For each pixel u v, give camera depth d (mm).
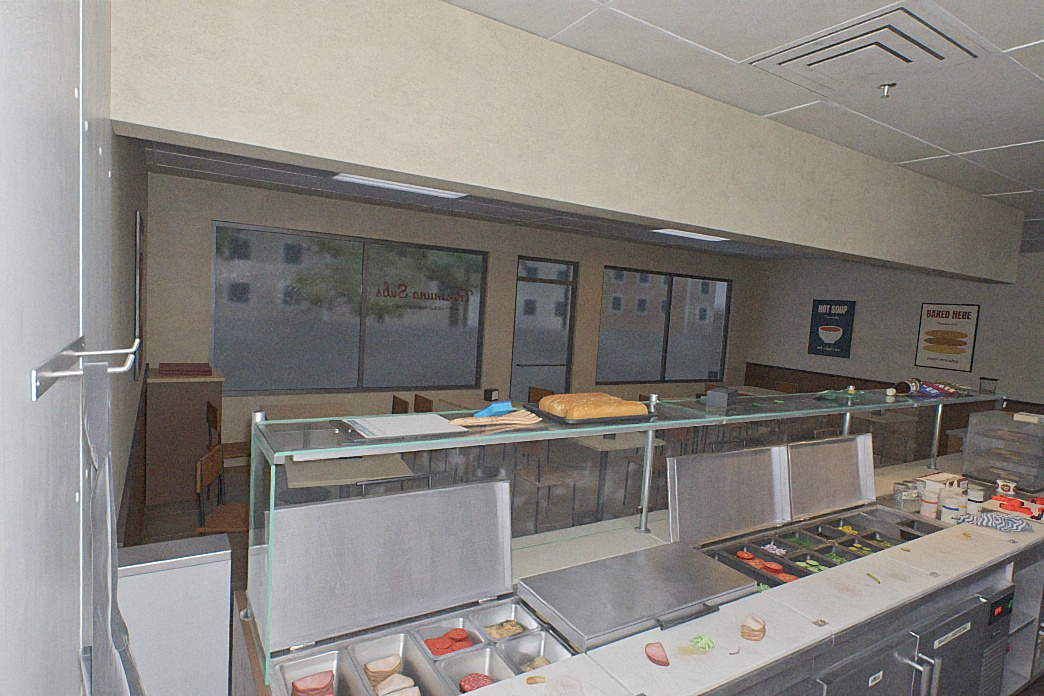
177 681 1684
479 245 6936
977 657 2328
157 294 5262
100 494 689
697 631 1637
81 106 913
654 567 1946
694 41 2000
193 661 1701
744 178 2673
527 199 2162
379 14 1731
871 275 8133
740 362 9763
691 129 2462
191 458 4748
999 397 3348
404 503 1677
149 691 1648
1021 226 4402
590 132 2185
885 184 3321
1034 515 2863
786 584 1962
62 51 746
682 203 2480
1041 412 6541
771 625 1694
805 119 2707
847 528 2674
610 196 2268
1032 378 6621
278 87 1607
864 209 3232
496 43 1942
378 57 1742
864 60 1995
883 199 3326
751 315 9780
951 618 2153
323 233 6020
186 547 1705
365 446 1347
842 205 3115
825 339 8666
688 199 2496
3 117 474
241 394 5766
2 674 490
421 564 1692
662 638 1591
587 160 2191
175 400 4644
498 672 1501
